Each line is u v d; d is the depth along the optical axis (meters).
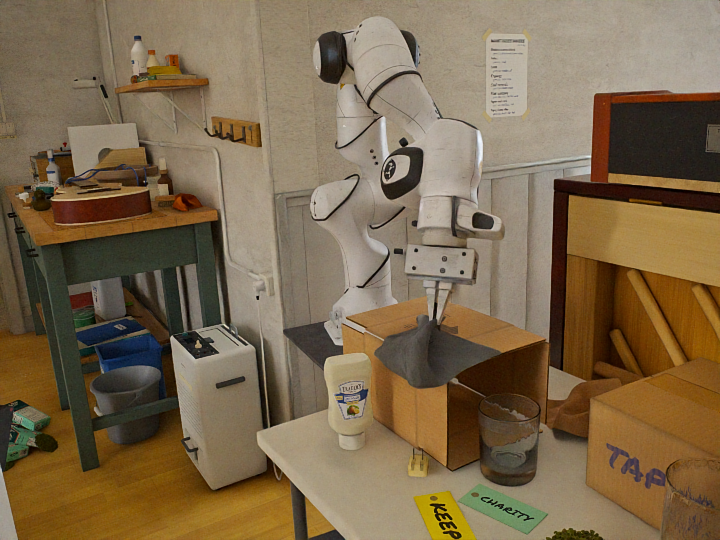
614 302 1.202
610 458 0.806
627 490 0.790
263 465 2.199
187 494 2.130
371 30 1.139
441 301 0.931
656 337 1.137
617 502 0.808
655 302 1.118
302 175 1.958
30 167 3.679
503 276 2.509
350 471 0.918
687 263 1.001
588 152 2.653
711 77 3.020
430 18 2.107
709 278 0.974
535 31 2.365
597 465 0.829
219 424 2.077
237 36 1.951
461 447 0.957
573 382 1.162
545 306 2.678
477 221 0.910
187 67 2.417
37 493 2.172
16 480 2.257
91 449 2.289
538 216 2.548
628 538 0.749
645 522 0.775
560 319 1.250
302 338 1.553
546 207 2.562
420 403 0.927
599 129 1.072
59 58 3.647
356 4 1.954
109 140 3.028
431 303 0.935
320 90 1.947
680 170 0.962
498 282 2.500
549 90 2.463
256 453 2.174
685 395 0.809
